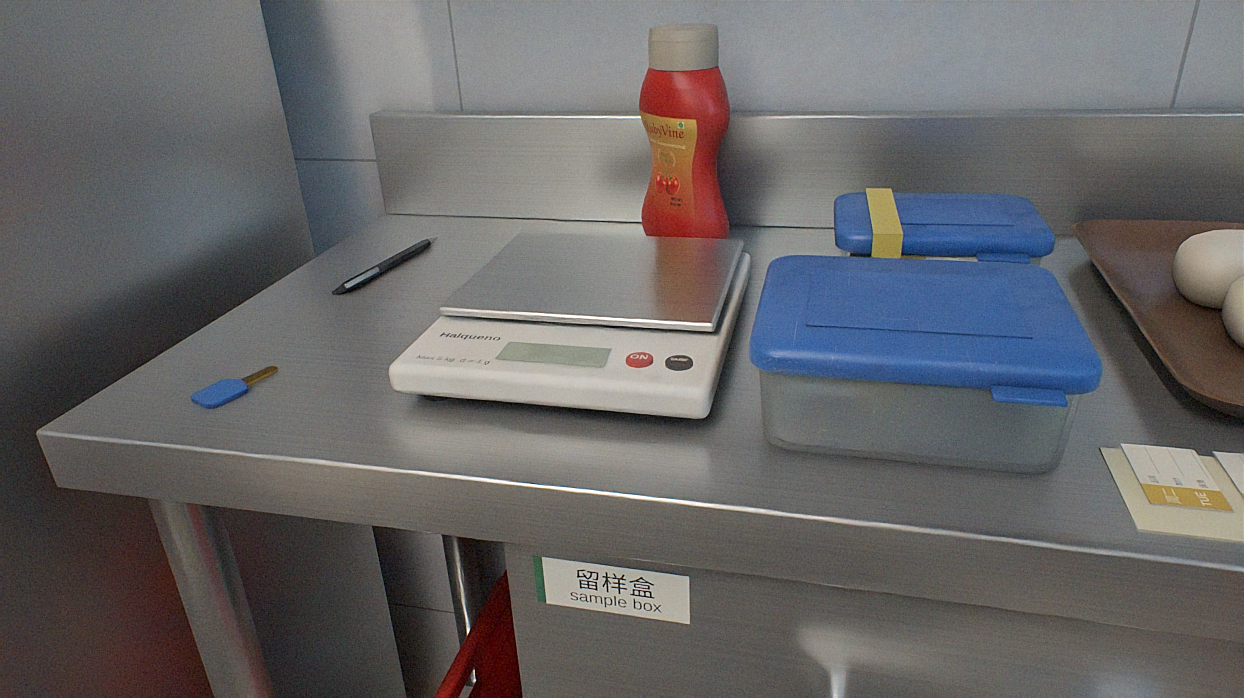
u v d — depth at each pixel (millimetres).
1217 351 516
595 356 491
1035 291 457
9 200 543
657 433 467
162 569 688
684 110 636
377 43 812
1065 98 690
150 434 493
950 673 425
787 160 745
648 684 480
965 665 420
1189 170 673
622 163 783
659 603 452
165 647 697
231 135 732
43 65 560
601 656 480
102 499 626
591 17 753
